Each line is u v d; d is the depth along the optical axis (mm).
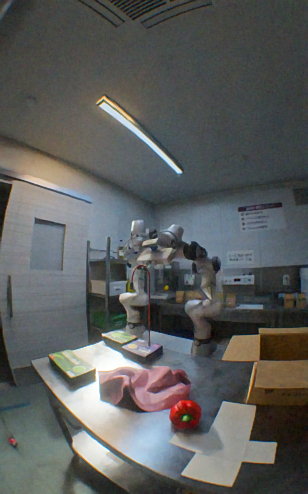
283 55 290
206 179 2141
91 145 1446
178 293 2069
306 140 968
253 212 2124
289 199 1803
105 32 338
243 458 108
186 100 919
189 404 285
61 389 374
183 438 215
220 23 236
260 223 2053
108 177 2129
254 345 425
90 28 287
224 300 1896
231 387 404
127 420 286
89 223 1941
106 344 811
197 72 650
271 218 1960
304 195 1655
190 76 692
